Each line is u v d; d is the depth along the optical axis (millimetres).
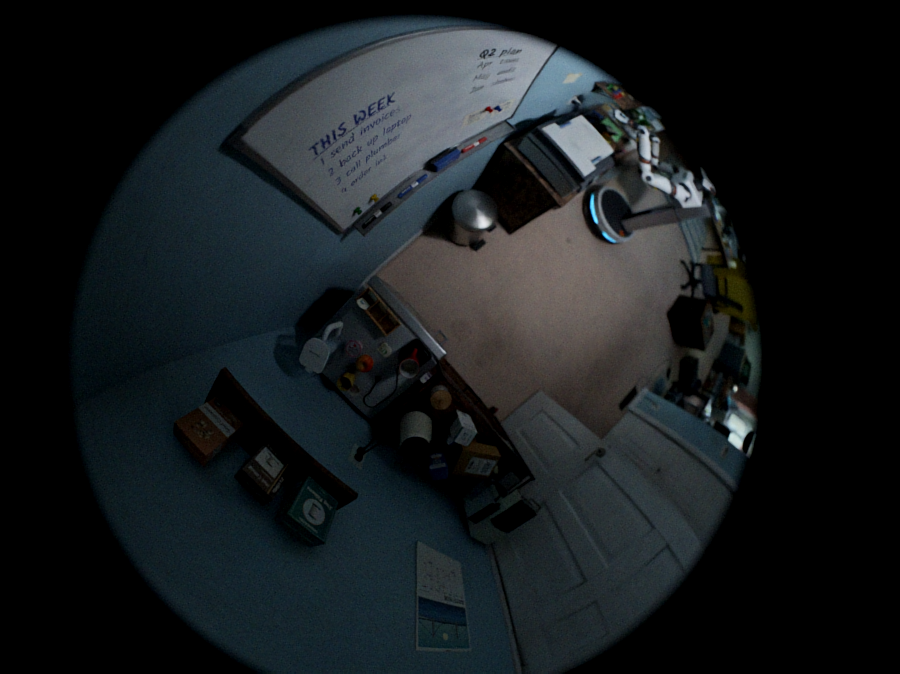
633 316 1753
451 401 1054
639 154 463
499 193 1266
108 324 155
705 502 556
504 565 928
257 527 372
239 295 538
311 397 911
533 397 1938
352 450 878
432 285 1737
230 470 418
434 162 623
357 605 374
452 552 827
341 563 460
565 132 602
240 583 234
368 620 348
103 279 104
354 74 166
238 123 141
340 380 1008
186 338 435
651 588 243
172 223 190
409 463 1170
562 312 1772
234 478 413
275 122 182
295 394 838
